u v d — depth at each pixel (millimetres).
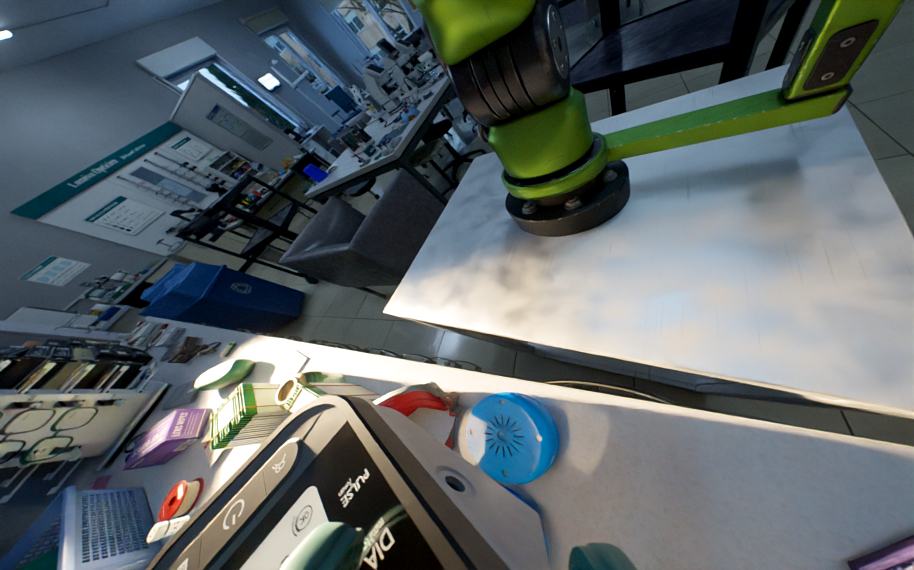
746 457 171
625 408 216
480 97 216
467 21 161
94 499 437
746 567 148
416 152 1958
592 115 1972
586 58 1091
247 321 2156
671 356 215
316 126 5490
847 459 153
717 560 154
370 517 65
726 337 205
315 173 1830
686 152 332
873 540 135
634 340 235
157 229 3697
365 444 81
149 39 3817
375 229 1085
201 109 3649
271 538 74
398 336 1561
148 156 3688
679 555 161
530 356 1094
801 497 153
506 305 326
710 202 277
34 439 565
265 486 88
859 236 202
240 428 348
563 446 222
